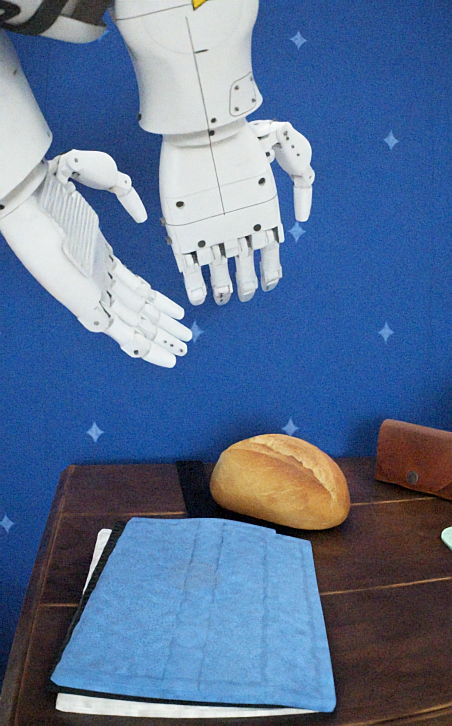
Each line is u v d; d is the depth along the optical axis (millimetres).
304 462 601
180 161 381
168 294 807
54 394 809
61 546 553
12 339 788
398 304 854
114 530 551
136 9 282
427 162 824
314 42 772
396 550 557
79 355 805
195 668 353
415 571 515
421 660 385
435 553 547
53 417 814
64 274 373
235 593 443
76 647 367
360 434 881
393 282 848
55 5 266
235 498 608
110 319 412
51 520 621
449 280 859
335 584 498
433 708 330
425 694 346
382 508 655
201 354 828
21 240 357
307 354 848
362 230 828
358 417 876
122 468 768
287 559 521
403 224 835
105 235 782
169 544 523
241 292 489
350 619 443
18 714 318
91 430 825
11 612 856
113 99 751
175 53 304
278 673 349
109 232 782
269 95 778
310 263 826
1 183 325
